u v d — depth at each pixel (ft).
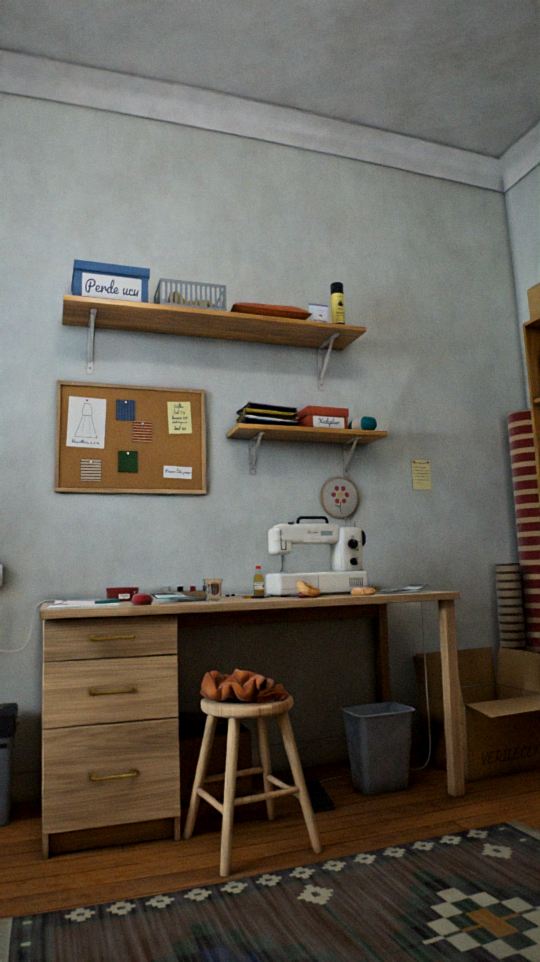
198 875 5.687
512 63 9.123
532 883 5.255
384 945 4.459
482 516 10.511
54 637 6.325
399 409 10.278
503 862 5.683
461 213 11.347
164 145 9.594
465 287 11.114
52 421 8.452
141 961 4.335
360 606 9.325
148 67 9.068
